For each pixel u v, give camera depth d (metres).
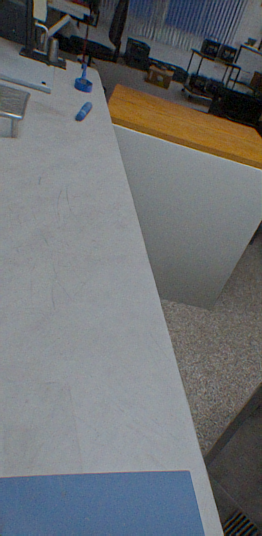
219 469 0.911
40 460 0.236
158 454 0.261
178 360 1.561
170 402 0.298
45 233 0.437
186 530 0.228
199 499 0.246
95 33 7.785
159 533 0.222
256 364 1.682
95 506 0.223
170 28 7.876
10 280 0.357
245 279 2.252
